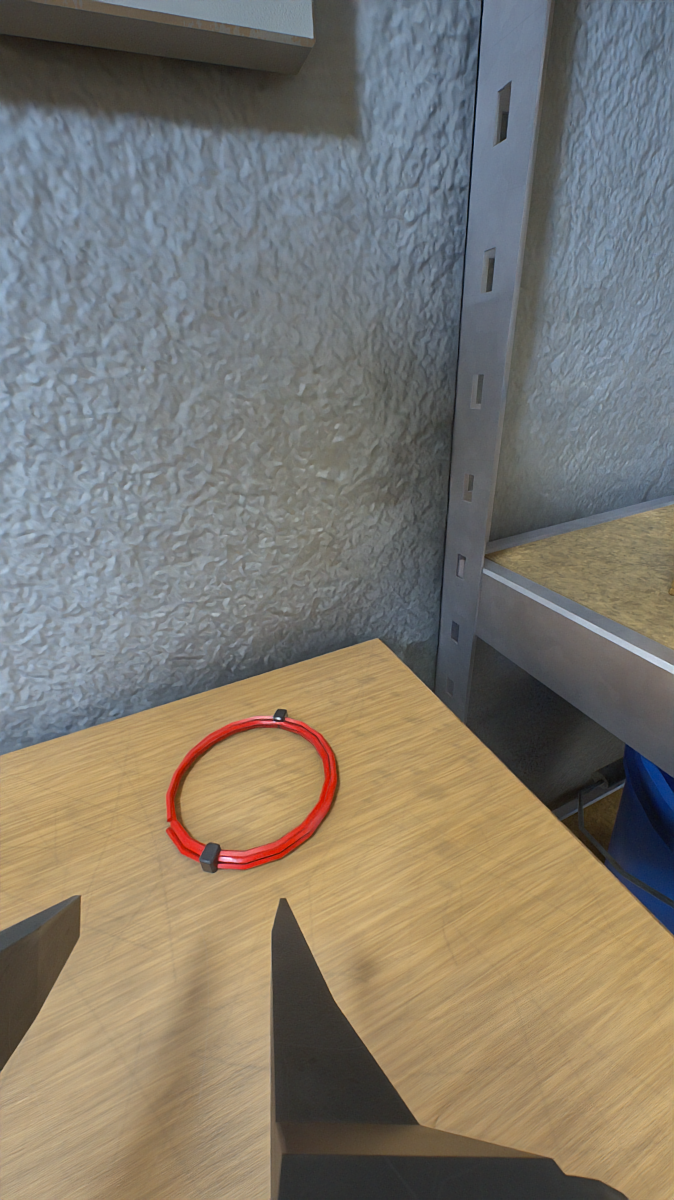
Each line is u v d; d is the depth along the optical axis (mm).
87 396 184
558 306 253
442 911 144
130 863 166
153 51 143
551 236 233
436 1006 123
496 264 191
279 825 176
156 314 181
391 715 226
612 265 255
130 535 215
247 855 161
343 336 213
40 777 206
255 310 194
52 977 93
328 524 256
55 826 183
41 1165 103
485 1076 111
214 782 197
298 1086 53
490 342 205
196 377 196
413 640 327
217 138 164
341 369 220
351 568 277
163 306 180
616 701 193
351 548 270
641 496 362
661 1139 100
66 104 146
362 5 163
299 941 84
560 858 157
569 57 198
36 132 146
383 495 262
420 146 191
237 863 161
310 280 197
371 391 231
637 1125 102
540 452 297
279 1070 55
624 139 225
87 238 162
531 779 514
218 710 239
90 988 133
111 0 125
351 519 261
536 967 129
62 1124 109
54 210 156
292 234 187
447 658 313
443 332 233
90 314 172
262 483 230
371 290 209
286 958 79
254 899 152
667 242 263
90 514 204
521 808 175
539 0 148
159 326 183
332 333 211
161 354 187
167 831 175
